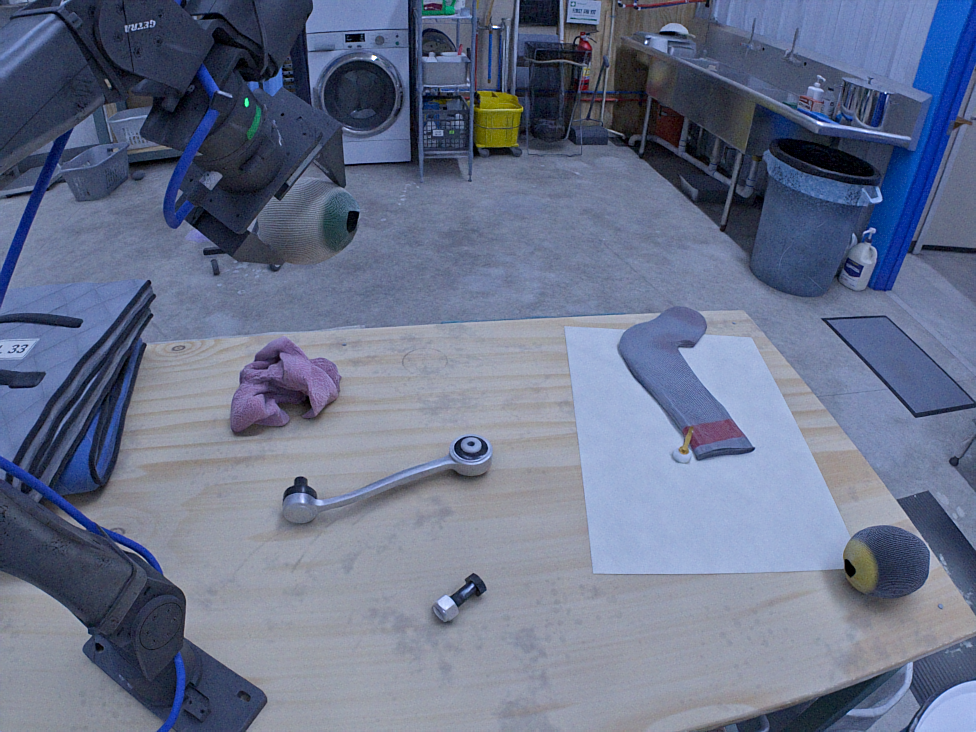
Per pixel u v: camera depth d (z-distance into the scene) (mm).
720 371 865
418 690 483
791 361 2418
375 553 596
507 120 4158
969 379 2384
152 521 605
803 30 3253
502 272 2904
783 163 2580
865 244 2877
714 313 998
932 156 2500
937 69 2280
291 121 417
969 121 2758
